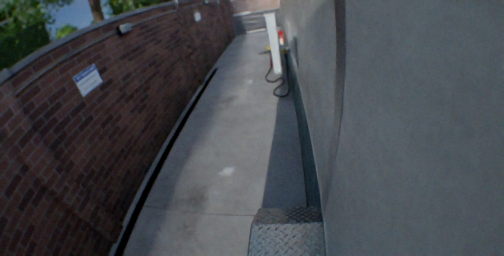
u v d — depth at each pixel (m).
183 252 1.397
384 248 0.192
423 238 0.115
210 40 4.797
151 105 2.456
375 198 0.246
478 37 0.053
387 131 0.211
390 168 0.204
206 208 1.737
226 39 6.280
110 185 1.637
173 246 1.449
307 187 1.510
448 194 0.094
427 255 0.101
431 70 0.113
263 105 2.971
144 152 2.243
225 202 1.760
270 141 2.316
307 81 1.044
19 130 0.740
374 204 0.247
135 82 2.151
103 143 1.624
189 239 1.494
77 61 1.314
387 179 0.211
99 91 1.602
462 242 0.063
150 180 2.176
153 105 2.499
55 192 0.987
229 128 2.671
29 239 0.640
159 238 1.522
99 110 1.600
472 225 0.059
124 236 1.575
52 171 0.997
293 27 1.426
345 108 0.396
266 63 4.380
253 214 1.611
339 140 0.468
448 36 0.083
